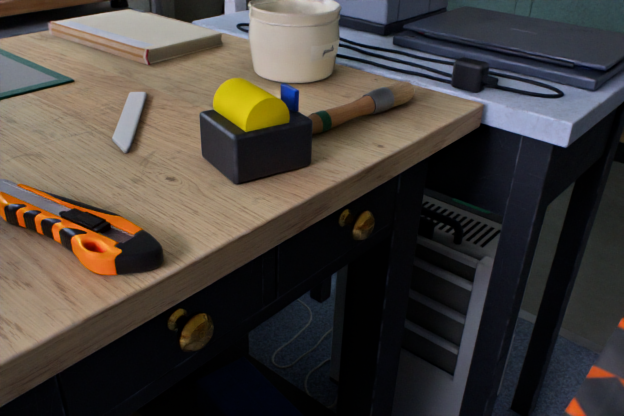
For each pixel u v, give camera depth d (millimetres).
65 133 607
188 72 786
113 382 467
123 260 400
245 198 503
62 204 456
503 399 1321
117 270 403
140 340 474
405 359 1152
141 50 801
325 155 580
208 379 995
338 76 790
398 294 825
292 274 608
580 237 1052
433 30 902
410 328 1114
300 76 748
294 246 593
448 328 1074
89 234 420
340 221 638
